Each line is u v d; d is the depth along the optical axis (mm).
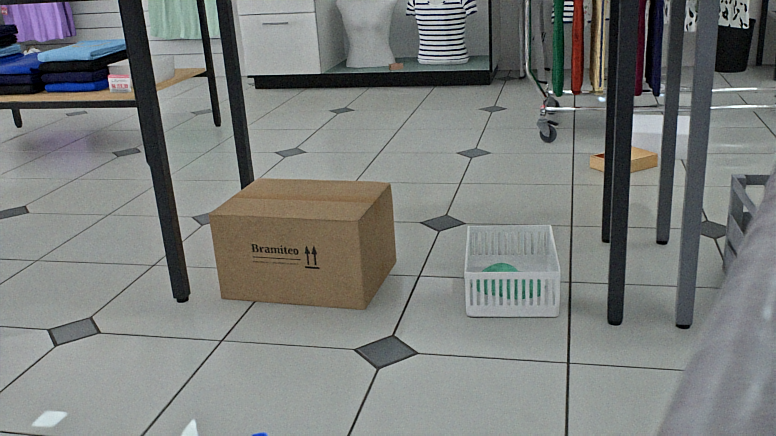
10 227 2685
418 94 4364
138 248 2423
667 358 1639
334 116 3984
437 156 3175
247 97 4595
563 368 1628
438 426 1467
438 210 2575
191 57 5341
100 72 3387
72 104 3297
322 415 1525
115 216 2724
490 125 3600
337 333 1831
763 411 268
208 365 1730
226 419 1532
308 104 4297
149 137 1879
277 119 3996
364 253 1907
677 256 2116
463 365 1664
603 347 1697
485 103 4041
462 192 2731
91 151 3614
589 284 1989
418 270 2137
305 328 1864
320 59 4610
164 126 4009
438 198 2688
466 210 2558
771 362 296
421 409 1522
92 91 3390
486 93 4274
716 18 1501
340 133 3636
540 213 2490
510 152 3162
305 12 4961
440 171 2980
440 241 2322
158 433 1502
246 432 1488
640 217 2403
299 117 4007
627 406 1489
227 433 1489
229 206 2004
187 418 1543
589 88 4229
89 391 1660
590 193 2638
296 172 3087
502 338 1761
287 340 1815
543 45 4340
